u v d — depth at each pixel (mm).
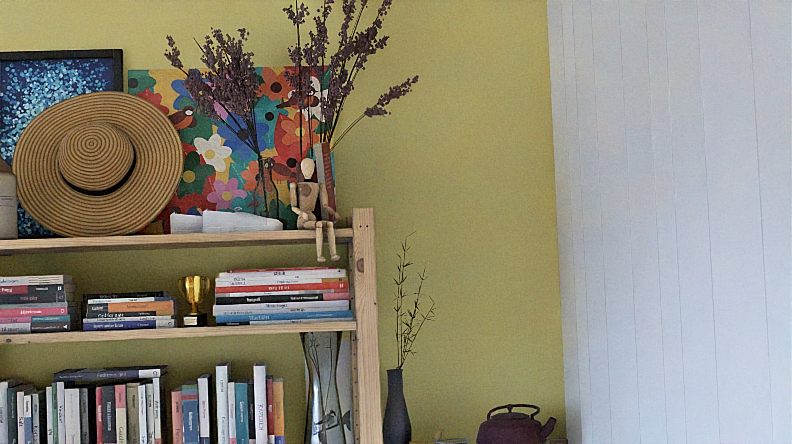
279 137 2689
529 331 2752
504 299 2752
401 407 2603
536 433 2516
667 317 1979
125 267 2678
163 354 2674
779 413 1529
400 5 2771
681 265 1899
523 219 2767
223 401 2495
